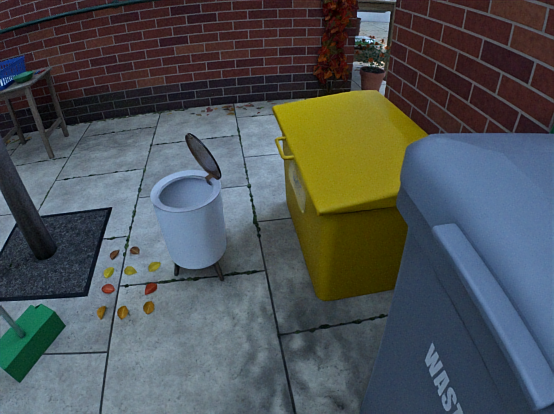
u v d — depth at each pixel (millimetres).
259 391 974
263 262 1396
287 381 999
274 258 1412
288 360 1056
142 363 1042
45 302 1221
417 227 382
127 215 1647
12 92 1809
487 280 241
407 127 1154
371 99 1362
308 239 1239
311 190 956
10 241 1494
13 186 1175
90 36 2190
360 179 958
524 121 782
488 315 219
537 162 314
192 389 978
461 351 330
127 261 1405
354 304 1221
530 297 210
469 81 980
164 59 2415
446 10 1006
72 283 1299
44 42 2132
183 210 1049
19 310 1181
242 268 1373
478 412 293
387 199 897
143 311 1207
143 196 1769
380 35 5227
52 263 1384
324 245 1032
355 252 1057
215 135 2293
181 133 2338
